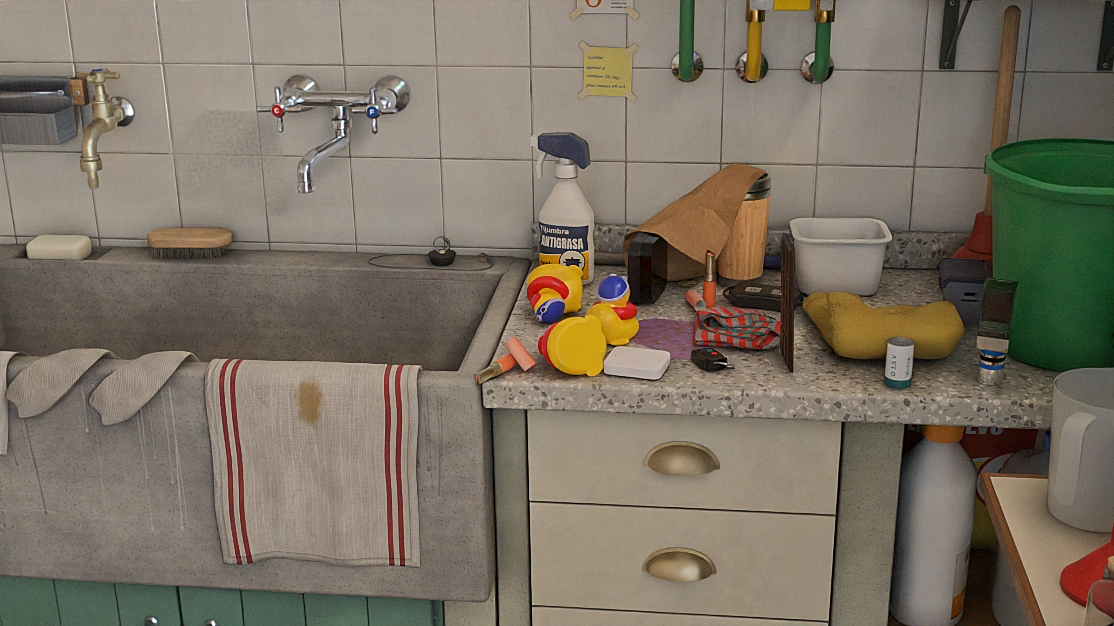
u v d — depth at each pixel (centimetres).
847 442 183.0
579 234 209.5
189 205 231.1
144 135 227.5
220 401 183.5
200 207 231.0
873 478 184.5
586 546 191.6
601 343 179.9
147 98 225.1
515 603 198.2
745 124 215.1
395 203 226.6
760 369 181.5
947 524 192.2
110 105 219.3
